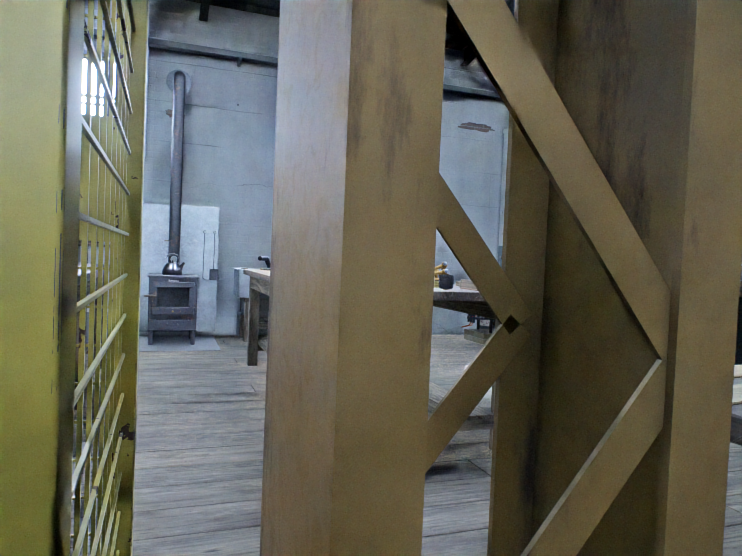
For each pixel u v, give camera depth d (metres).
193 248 6.448
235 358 5.228
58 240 0.172
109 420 0.602
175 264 5.873
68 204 0.180
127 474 0.729
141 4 0.710
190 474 2.482
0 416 0.168
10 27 0.165
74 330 0.200
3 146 0.165
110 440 0.544
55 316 0.172
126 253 0.717
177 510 2.134
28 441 0.171
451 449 2.960
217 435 3.022
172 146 6.035
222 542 1.913
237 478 2.461
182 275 5.886
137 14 0.709
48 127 0.169
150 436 2.961
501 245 7.695
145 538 1.918
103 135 0.453
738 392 0.876
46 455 0.173
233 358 5.220
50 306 0.171
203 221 6.471
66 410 0.188
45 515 0.173
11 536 0.171
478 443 3.077
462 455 2.876
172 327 5.763
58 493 0.178
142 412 3.385
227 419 3.319
